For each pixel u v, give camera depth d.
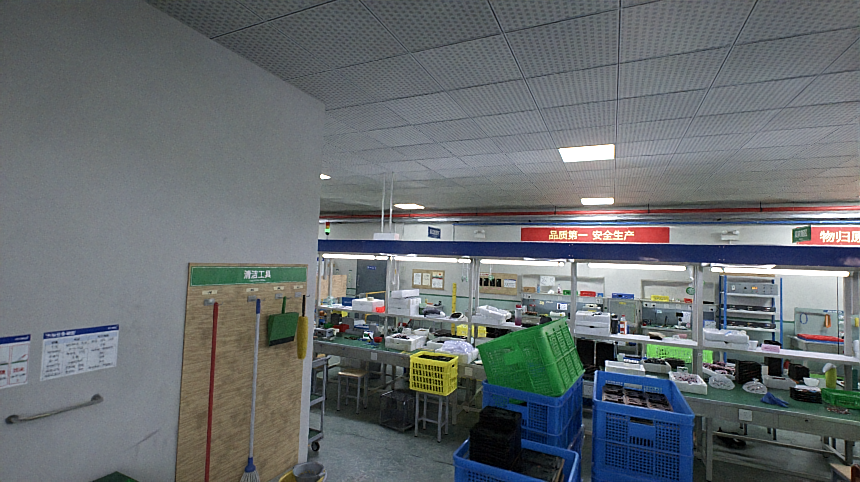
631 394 2.547
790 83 2.701
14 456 1.636
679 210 7.676
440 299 10.051
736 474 3.583
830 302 6.904
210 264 2.427
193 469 2.339
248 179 2.690
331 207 10.414
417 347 4.916
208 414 2.347
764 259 3.188
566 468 1.902
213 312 2.380
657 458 2.028
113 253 1.962
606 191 6.817
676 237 7.957
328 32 2.308
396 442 3.990
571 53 2.437
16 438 1.642
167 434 2.213
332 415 4.612
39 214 1.703
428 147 4.581
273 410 2.895
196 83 2.344
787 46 2.262
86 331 1.862
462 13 2.086
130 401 2.039
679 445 1.993
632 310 8.191
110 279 1.952
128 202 2.021
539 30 2.211
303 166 3.167
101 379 1.921
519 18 2.109
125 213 2.009
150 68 2.108
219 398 2.492
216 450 2.476
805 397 3.390
